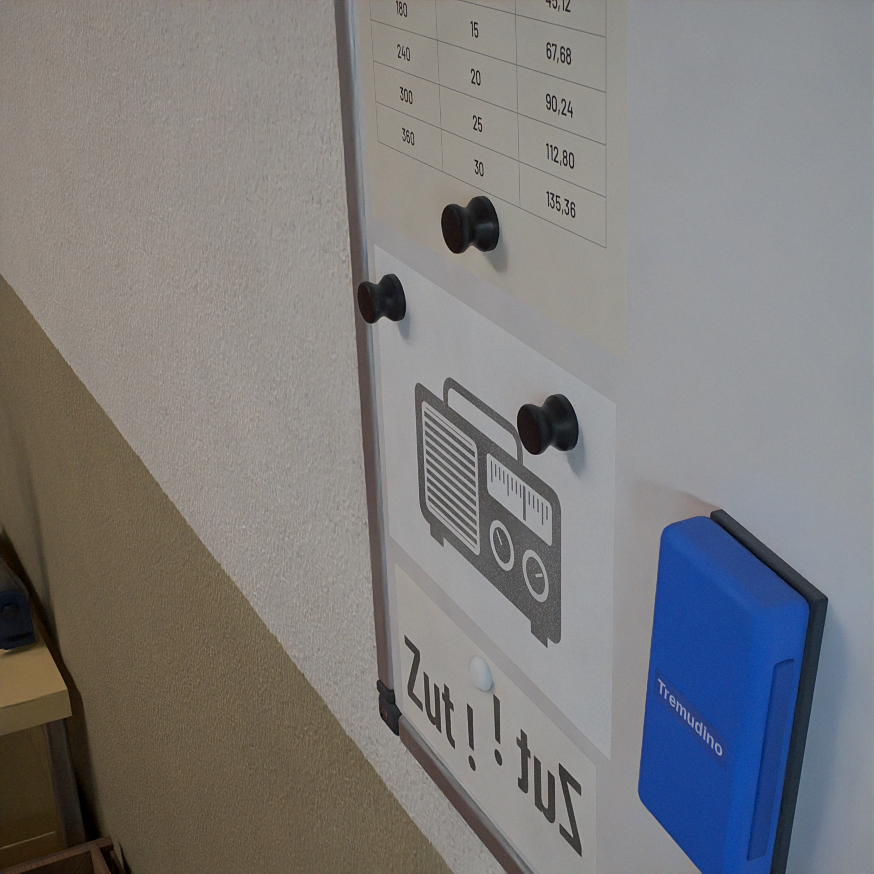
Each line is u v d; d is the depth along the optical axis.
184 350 1.095
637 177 0.487
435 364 0.664
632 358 0.514
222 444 1.056
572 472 0.570
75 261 1.377
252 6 0.812
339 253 0.774
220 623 1.173
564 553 0.591
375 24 0.645
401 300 0.678
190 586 1.239
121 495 1.416
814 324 0.422
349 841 0.982
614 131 0.494
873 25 0.377
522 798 0.680
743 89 0.428
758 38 0.418
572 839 0.641
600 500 0.555
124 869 1.902
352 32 0.668
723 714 0.463
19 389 1.843
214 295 0.995
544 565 0.609
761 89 0.421
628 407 0.523
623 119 0.487
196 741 1.347
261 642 1.075
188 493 1.177
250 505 1.025
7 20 1.422
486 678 0.680
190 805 1.433
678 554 0.467
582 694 0.603
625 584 0.552
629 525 0.540
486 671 0.680
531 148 0.546
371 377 0.733
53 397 1.637
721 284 0.458
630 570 0.546
